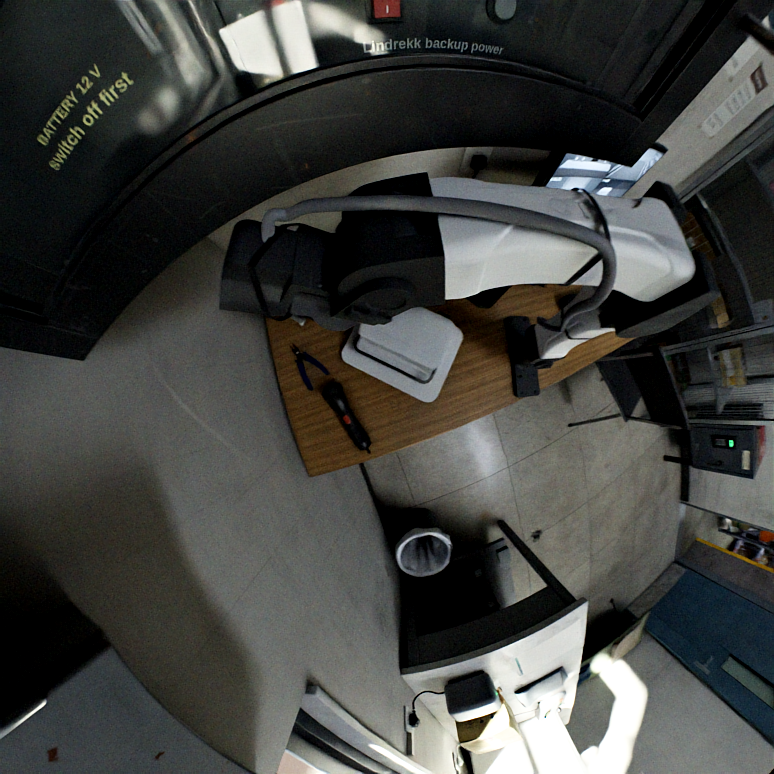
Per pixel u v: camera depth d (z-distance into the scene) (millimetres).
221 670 94
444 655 441
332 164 78
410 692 358
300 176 79
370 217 102
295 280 123
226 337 394
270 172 70
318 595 339
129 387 160
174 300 257
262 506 334
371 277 110
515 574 1093
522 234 84
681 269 54
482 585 935
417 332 441
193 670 72
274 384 555
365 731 135
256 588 221
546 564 1081
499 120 63
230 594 177
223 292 117
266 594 230
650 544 973
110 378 135
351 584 484
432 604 941
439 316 440
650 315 97
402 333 444
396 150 79
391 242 98
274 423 491
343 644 300
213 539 204
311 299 154
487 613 869
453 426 492
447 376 501
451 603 934
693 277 52
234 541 236
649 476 1056
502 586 924
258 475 362
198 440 252
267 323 537
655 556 941
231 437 328
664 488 1020
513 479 1162
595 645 818
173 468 193
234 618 158
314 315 163
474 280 114
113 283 66
